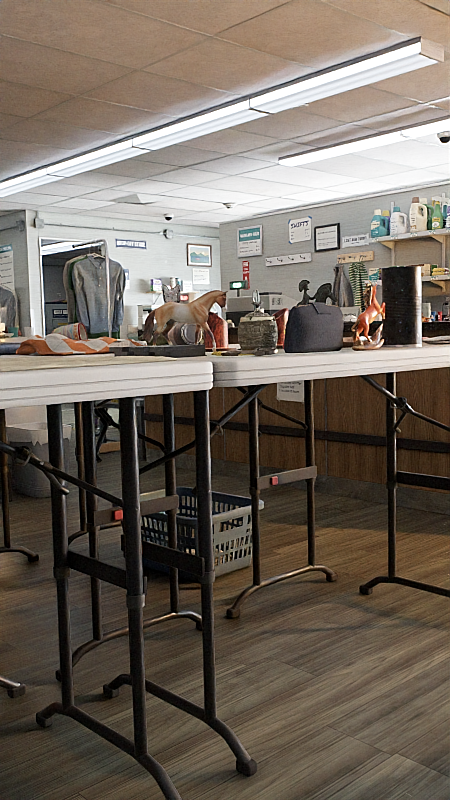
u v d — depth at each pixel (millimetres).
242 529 2921
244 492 4378
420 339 1971
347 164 6933
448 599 2581
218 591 2722
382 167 7105
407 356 1812
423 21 3726
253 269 8064
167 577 2893
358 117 5399
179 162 6683
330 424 4229
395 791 1523
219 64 4248
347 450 4157
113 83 4524
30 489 4406
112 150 5903
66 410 9441
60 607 1703
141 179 7347
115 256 9777
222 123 5142
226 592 2709
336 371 1643
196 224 10538
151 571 2971
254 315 1785
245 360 1461
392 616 2443
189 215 9712
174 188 7866
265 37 3874
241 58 4164
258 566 2526
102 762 1654
